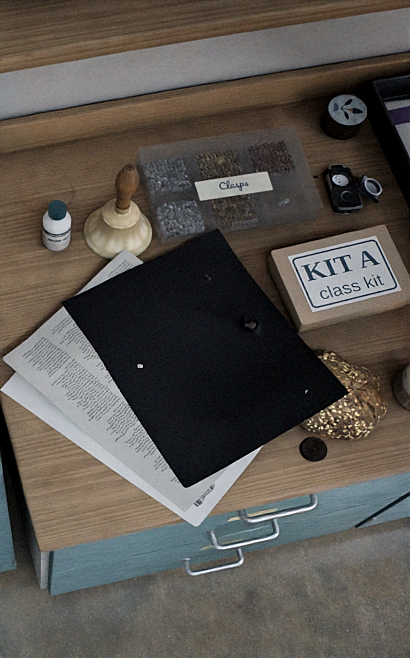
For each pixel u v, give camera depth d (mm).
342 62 1274
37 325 1226
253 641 1980
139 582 2014
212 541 1532
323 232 1266
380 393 1187
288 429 1158
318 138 1308
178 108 1280
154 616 1994
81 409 1188
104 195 1280
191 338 1214
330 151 1302
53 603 2000
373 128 1309
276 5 829
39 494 1164
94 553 1494
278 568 2023
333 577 2018
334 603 2003
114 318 1215
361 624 1990
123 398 1192
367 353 1218
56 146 1301
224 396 1190
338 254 1214
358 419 1159
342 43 1238
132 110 1262
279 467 1175
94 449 1179
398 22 1216
